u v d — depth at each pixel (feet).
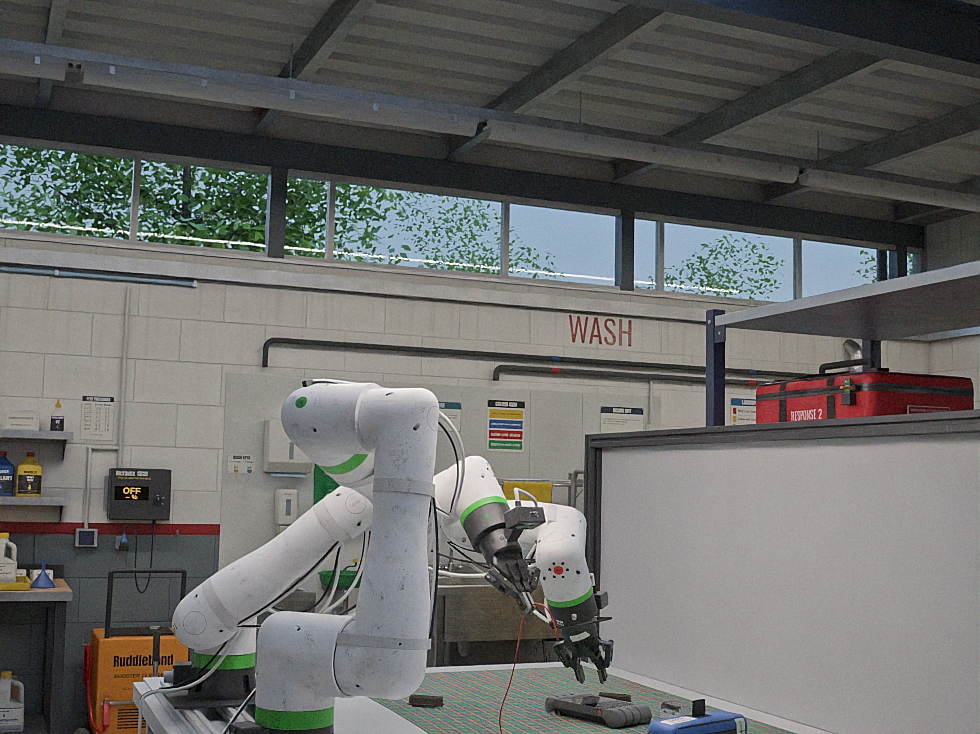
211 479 20.689
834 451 8.535
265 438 20.961
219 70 16.410
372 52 18.570
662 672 10.494
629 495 11.222
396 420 6.649
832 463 8.548
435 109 17.648
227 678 8.538
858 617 8.189
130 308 20.375
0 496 18.860
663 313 24.381
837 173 20.459
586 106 21.030
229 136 21.375
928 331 10.804
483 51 18.434
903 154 21.833
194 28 17.665
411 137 22.901
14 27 17.762
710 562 9.909
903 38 14.651
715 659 9.753
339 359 21.773
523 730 8.273
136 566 20.072
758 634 9.236
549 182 23.863
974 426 7.143
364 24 17.419
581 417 23.618
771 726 8.546
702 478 10.097
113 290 20.286
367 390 6.856
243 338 21.108
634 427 24.060
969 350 26.164
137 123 20.745
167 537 20.314
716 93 20.150
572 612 8.304
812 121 21.553
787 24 13.794
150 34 17.926
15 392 19.529
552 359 23.297
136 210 20.694
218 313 20.967
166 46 18.628
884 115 21.157
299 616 6.729
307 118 22.065
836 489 8.490
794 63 18.604
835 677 8.368
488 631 20.323
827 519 8.561
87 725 18.967
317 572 21.282
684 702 9.463
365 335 22.006
